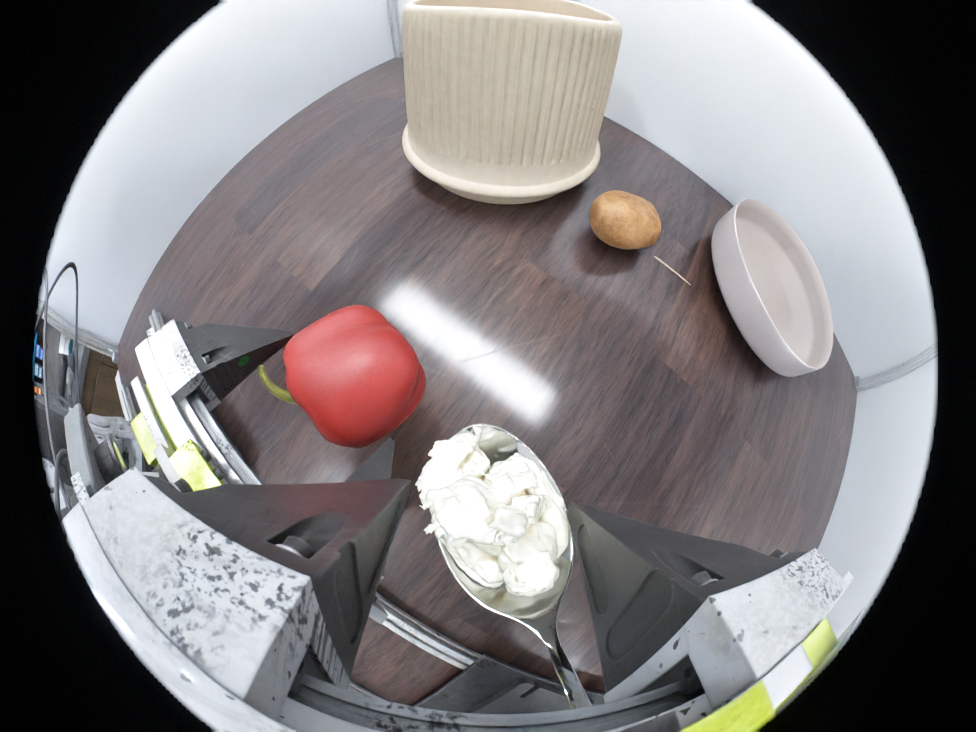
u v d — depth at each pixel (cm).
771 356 26.5
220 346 11.9
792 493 27.6
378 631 23.9
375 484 7.6
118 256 21.1
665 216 35.7
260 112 33.1
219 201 35.4
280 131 39.3
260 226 33.8
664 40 19.0
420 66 18.0
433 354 30.5
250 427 28.1
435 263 32.7
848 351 31.7
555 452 28.8
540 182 29.5
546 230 34.1
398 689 21.8
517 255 33.2
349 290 31.8
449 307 31.6
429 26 13.2
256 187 35.7
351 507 5.5
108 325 24.4
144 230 25.5
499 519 6.4
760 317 25.2
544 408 29.7
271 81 28.7
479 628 24.6
